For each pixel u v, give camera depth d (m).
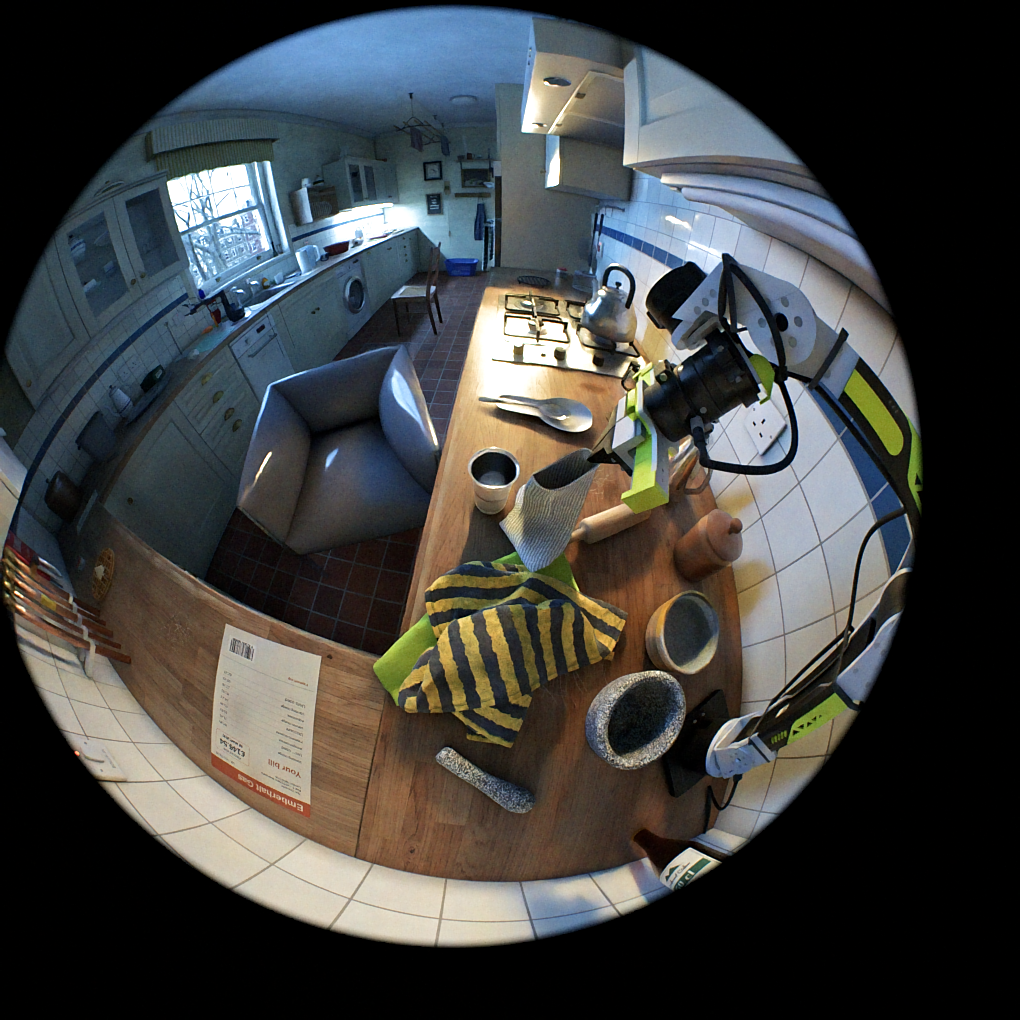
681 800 0.128
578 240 1.186
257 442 0.889
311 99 0.680
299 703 0.289
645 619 0.343
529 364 0.733
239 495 0.744
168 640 0.310
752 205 0.070
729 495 0.404
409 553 1.383
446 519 0.471
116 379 0.784
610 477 0.504
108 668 0.196
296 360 1.949
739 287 0.088
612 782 0.195
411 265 3.948
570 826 0.157
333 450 1.132
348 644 1.113
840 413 0.063
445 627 0.355
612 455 0.234
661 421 0.194
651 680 0.222
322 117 1.128
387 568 1.339
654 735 0.195
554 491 0.302
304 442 1.092
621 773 0.201
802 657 0.122
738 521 0.278
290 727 0.263
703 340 0.159
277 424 0.986
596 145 0.480
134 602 0.339
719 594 0.338
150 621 0.323
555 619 0.320
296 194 1.607
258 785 0.183
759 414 0.309
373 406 1.220
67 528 0.436
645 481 0.177
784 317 0.071
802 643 0.134
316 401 1.131
